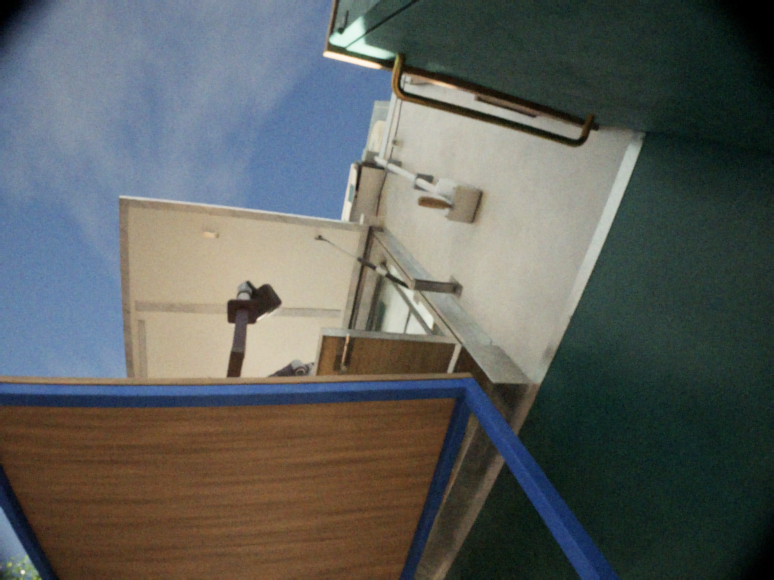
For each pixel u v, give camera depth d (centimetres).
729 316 43.2
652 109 38.9
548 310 73.8
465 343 92.0
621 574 52.3
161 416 57.6
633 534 51.7
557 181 73.9
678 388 48.7
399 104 165.9
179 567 73.9
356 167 175.5
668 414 49.6
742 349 41.4
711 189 46.1
